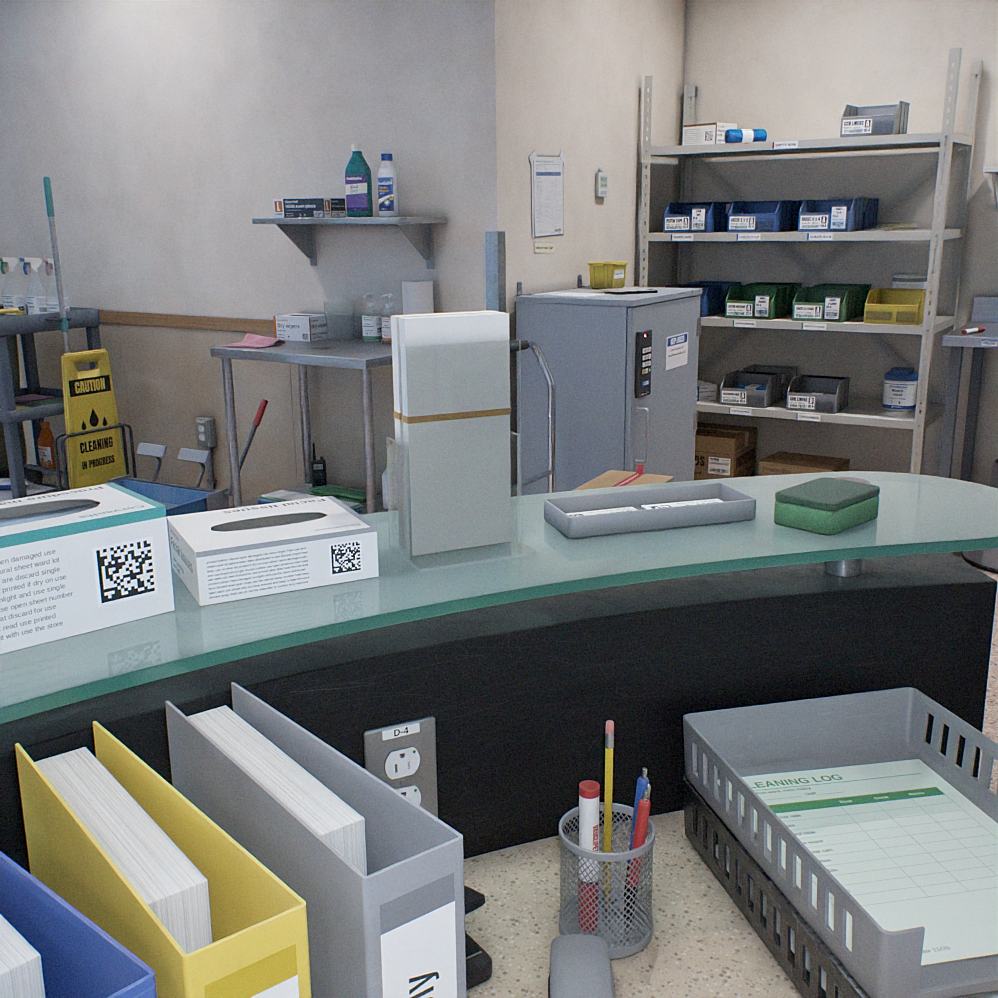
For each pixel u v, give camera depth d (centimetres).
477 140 380.6
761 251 497.8
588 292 408.6
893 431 484.5
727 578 117.2
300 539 89.4
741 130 454.8
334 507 98.3
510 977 90.3
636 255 481.3
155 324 484.9
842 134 426.7
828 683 115.5
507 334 97.0
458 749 103.6
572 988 80.5
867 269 475.5
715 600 110.7
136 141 467.1
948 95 401.2
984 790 102.8
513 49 378.8
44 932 55.5
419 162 395.0
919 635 116.0
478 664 102.4
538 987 89.1
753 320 456.6
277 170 430.3
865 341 482.4
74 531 79.7
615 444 386.4
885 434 486.6
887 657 116.0
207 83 439.3
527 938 95.0
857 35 457.9
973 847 95.6
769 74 479.5
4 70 500.5
